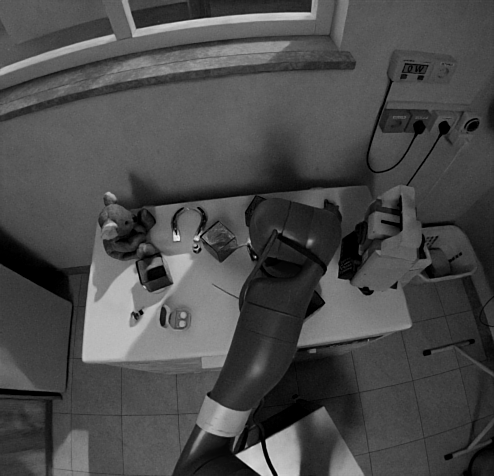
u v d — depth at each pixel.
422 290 1.699
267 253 0.302
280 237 0.302
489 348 1.457
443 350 1.506
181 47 0.738
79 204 1.184
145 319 0.820
